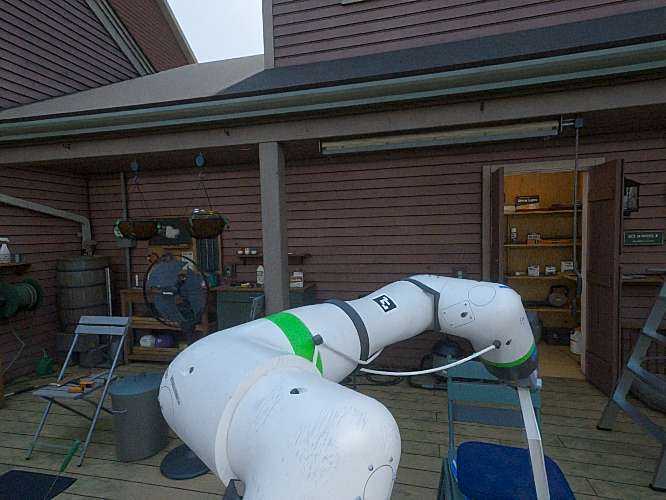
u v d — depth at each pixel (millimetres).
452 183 3641
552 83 2002
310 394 278
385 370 3744
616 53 1863
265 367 322
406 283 645
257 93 2422
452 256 3695
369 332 521
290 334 433
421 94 2133
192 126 2593
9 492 2154
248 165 4139
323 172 3966
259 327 430
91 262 4095
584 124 2954
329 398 269
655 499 1980
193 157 3777
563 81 1981
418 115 2248
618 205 2945
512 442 2485
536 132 2129
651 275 3305
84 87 4710
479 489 1205
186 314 2166
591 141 3320
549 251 4643
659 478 2038
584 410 2897
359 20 3453
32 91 4100
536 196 4545
